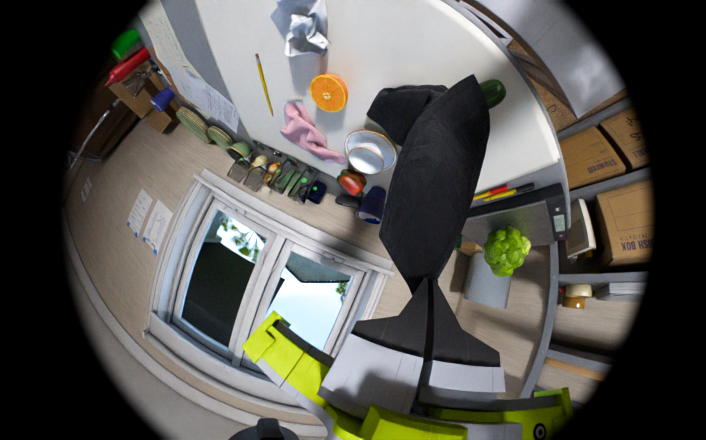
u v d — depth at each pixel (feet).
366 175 1.381
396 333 0.174
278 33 0.333
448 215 0.331
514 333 1.243
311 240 2.046
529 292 1.394
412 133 0.416
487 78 0.289
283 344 0.174
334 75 0.498
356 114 0.767
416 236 0.355
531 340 0.882
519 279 1.717
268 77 0.606
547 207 0.502
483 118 0.378
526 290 1.471
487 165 0.656
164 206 1.312
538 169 0.433
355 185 1.279
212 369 0.906
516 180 0.634
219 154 1.898
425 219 0.348
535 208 0.563
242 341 1.553
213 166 1.826
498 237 0.889
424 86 0.438
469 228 1.262
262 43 0.377
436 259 0.310
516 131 0.385
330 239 2.231
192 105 0.973
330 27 0.311
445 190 0.347
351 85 0.588
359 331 0.183
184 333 1.111
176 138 1.530
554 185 0.422
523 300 1.435
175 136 1.519
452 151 0.388
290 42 0.359
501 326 1.562
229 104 0.947
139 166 1.035
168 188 1.389
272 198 2.111
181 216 1.437
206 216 1.919
